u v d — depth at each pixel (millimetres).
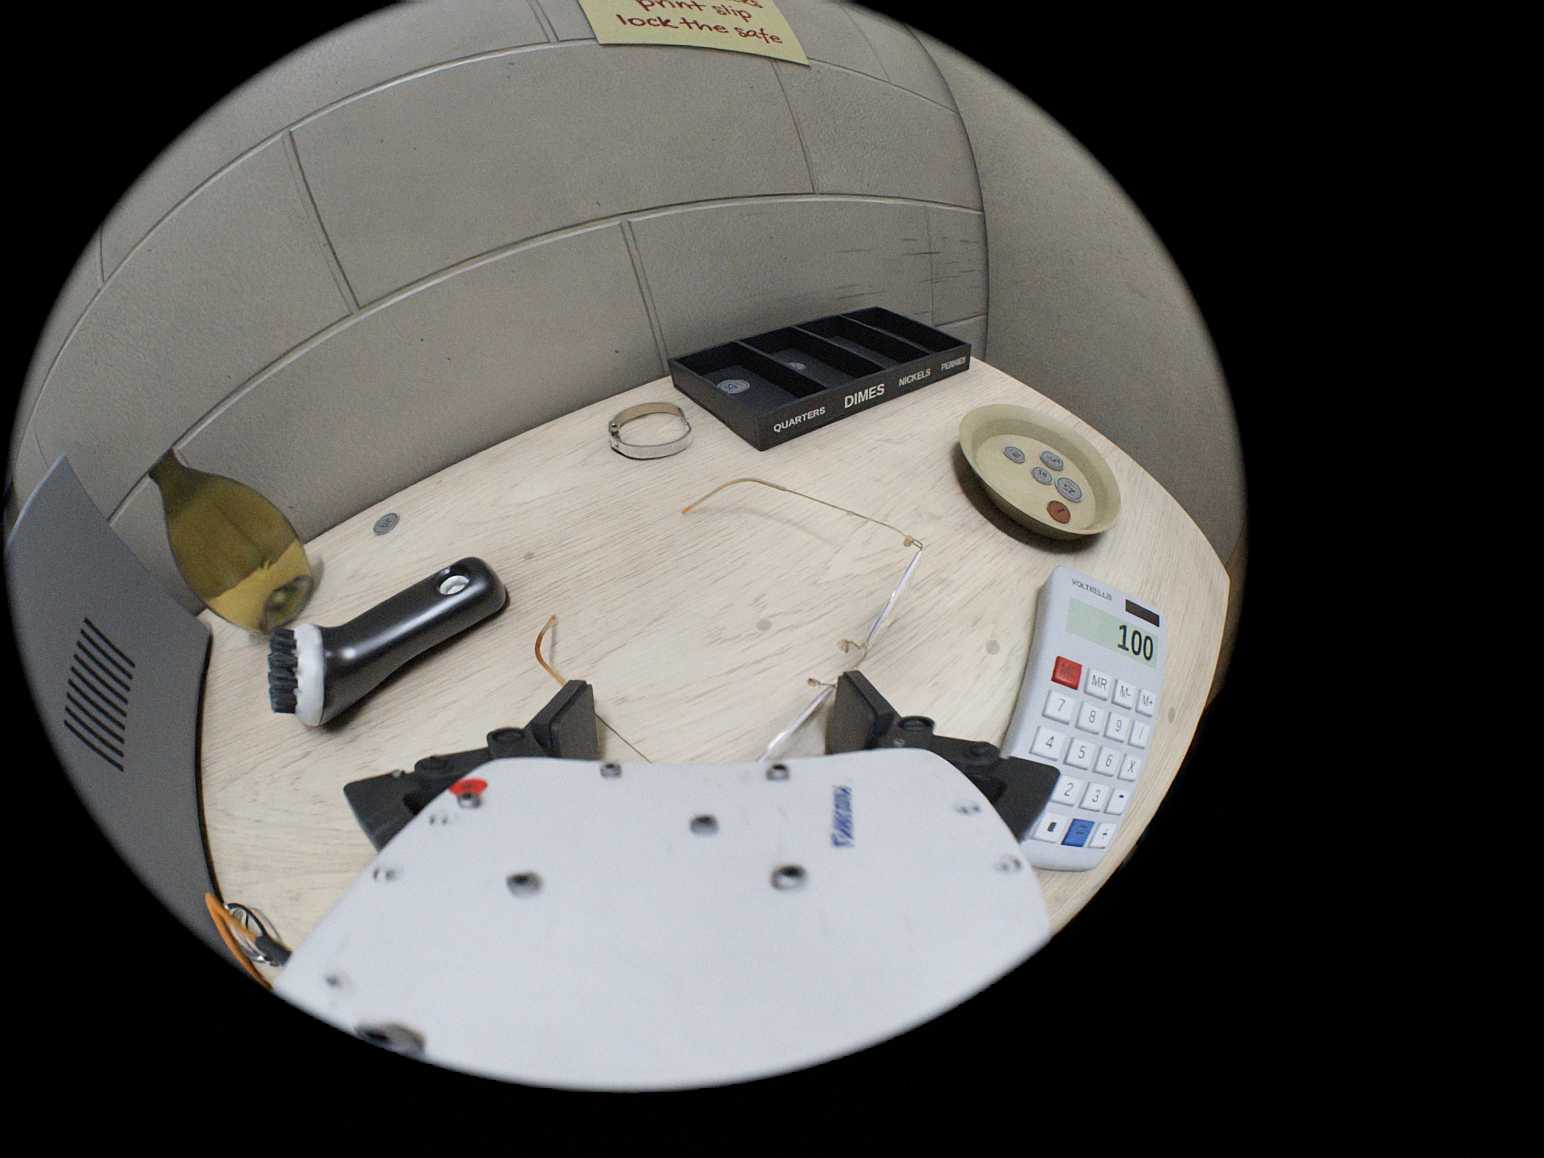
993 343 513
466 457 362
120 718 111
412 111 152
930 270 399
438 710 193
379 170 180
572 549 252
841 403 271
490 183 222
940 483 219
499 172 218
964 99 162
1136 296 170
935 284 416
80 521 128
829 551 209
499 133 193
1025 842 69
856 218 326
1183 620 82
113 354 137
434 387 313
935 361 277
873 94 202
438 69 126
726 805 60
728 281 341
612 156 234
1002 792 57
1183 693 56
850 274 373
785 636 183
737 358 355
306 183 159
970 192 320
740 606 200
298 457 294
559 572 241
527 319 307
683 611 206
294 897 106
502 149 204
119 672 133
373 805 74
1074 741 84
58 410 104
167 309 155
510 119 186
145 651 173
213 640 274
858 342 352
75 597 107
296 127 113
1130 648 92
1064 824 62
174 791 125
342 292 233
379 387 293
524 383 341
